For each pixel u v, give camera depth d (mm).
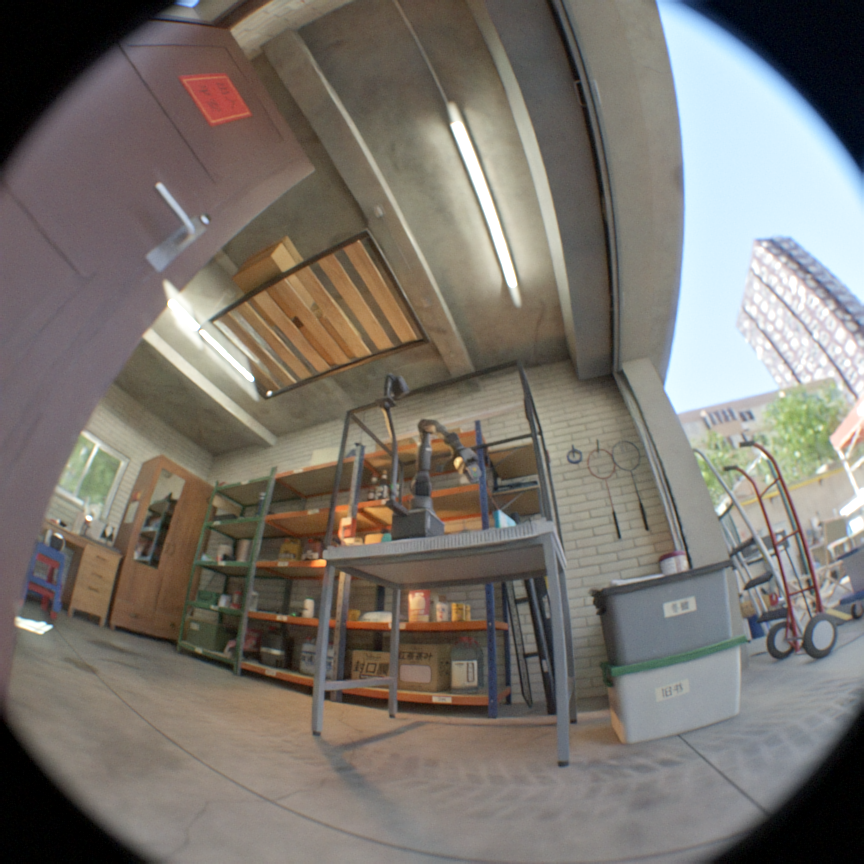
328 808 405
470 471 1222
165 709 730
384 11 772
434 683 1551
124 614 2170
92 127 253
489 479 2531
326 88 1069
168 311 2301
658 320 2122
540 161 1254
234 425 3484
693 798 268
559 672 766
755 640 1639
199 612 2915
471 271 2178
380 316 2511
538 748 789
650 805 303
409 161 1546
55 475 286
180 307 2255
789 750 241
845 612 862
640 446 2172
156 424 3510
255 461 3830
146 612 2400
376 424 3321
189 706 862
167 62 349
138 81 301
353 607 2369
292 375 3037
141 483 2961
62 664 639
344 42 912
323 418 3594
